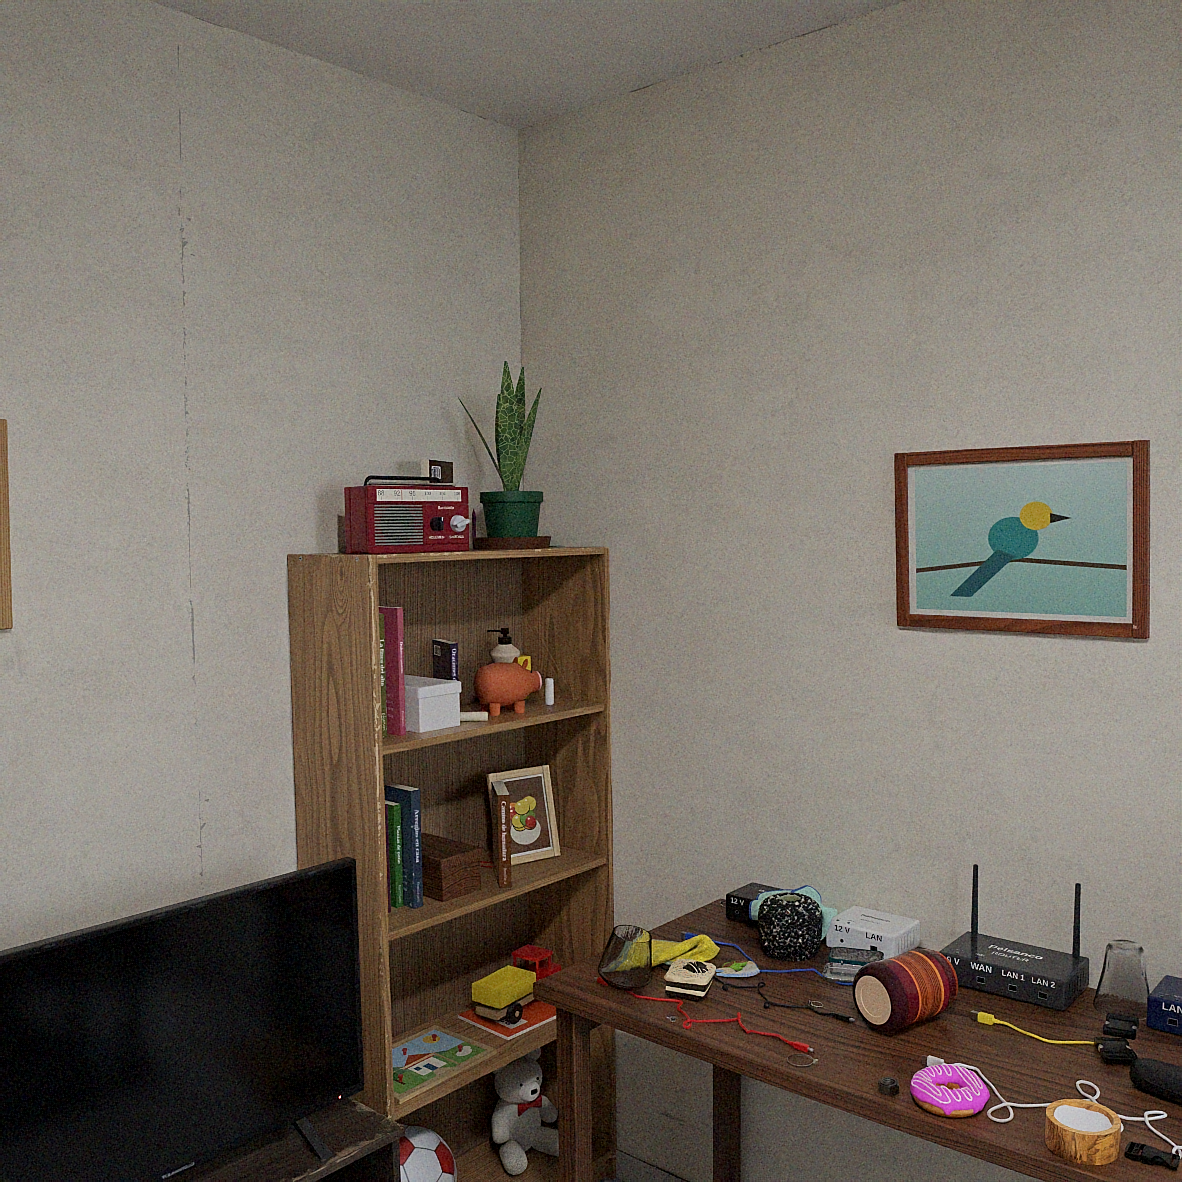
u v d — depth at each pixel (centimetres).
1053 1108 140.8
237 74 208.7
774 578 225.3
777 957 202.3
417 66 227.0
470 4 199.9
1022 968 182.9
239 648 213.4
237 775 213.7
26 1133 152.7
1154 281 175.3
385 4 199.1
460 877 229.2
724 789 236.2
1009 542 192.2
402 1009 245.2
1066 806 189.2
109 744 194.3
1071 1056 162.9
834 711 217.9
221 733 210.9
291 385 220.3
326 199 225.0
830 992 188.2
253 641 215.6
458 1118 258.8
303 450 222.9
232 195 209.0
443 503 222.8
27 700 183.4
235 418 211.2
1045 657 190.3
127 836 197.2
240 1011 178.4
